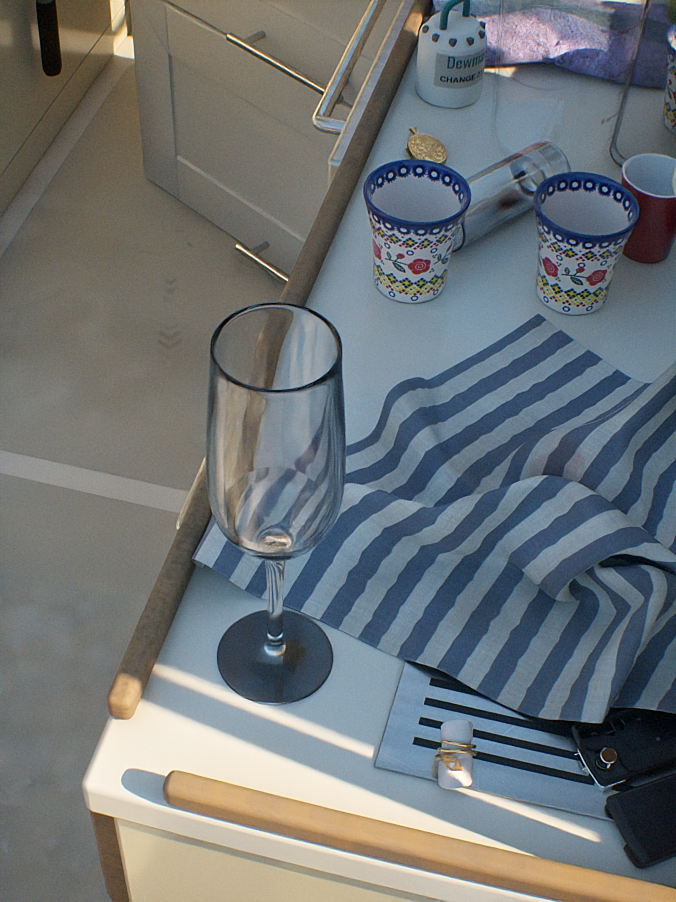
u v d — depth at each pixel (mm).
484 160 1034
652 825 691
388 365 898
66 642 1858
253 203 2272
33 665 1834
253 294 2279
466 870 672
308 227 2199
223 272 2311
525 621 774
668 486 835
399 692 746
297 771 718
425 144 1034
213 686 749
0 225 2383
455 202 910
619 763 714
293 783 714
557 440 825
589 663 742
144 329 2225
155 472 2042
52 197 2428
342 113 1973
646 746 722
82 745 1762
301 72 1928
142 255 2334
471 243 974
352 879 717
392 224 879
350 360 901
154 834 738
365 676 755
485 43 1045
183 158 2348
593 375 895
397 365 899
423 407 846
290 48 1973
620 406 868
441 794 711
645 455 837
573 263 893
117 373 2164
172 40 2169
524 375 894
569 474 818
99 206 2414
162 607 758
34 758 1749
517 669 754
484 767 719
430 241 888
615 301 941
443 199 919
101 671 1831
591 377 894
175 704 742
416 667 756
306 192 2152
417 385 856
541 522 770
